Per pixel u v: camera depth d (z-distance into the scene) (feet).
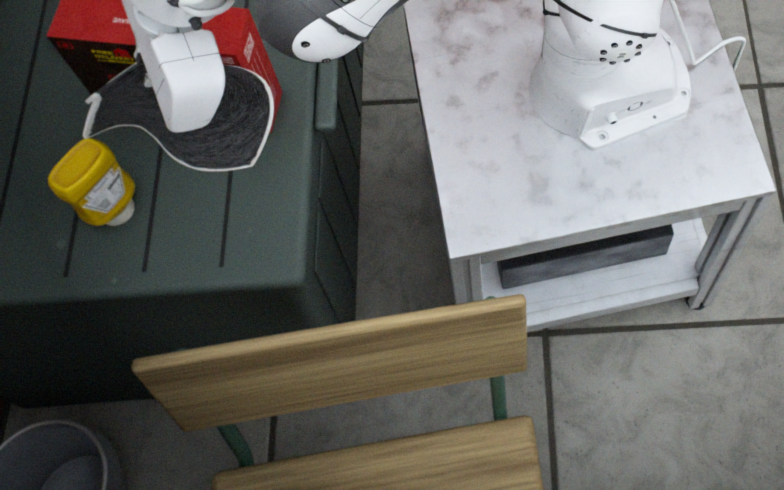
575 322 6.166
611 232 4.671
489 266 5.822
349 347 3.613
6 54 4.731
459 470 4.382
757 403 5.975
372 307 6.179
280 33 2.910
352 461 4.389
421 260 6.328
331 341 3.547
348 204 5.934
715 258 5.393
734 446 5.856
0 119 4.572
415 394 5.944
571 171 4.689
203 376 3.583
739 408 5.958
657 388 5.997
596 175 4.683
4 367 5.051
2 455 5.288
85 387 5.495
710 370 6.057
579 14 3.709
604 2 3.663
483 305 3.582
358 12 2.922
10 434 5.798
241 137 3.973
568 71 4.401
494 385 4.270
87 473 5.678
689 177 4.691
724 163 4.730
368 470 4.374
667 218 4.680
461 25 5.054
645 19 3.695
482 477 4.371
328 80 4.727
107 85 3.481
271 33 2.929
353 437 5.821
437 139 4.750
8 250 4.285
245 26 4.054
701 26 5.089
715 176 4.697
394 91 6.897
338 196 5.469
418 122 6.788
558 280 5.793
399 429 5.849
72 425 5.296
